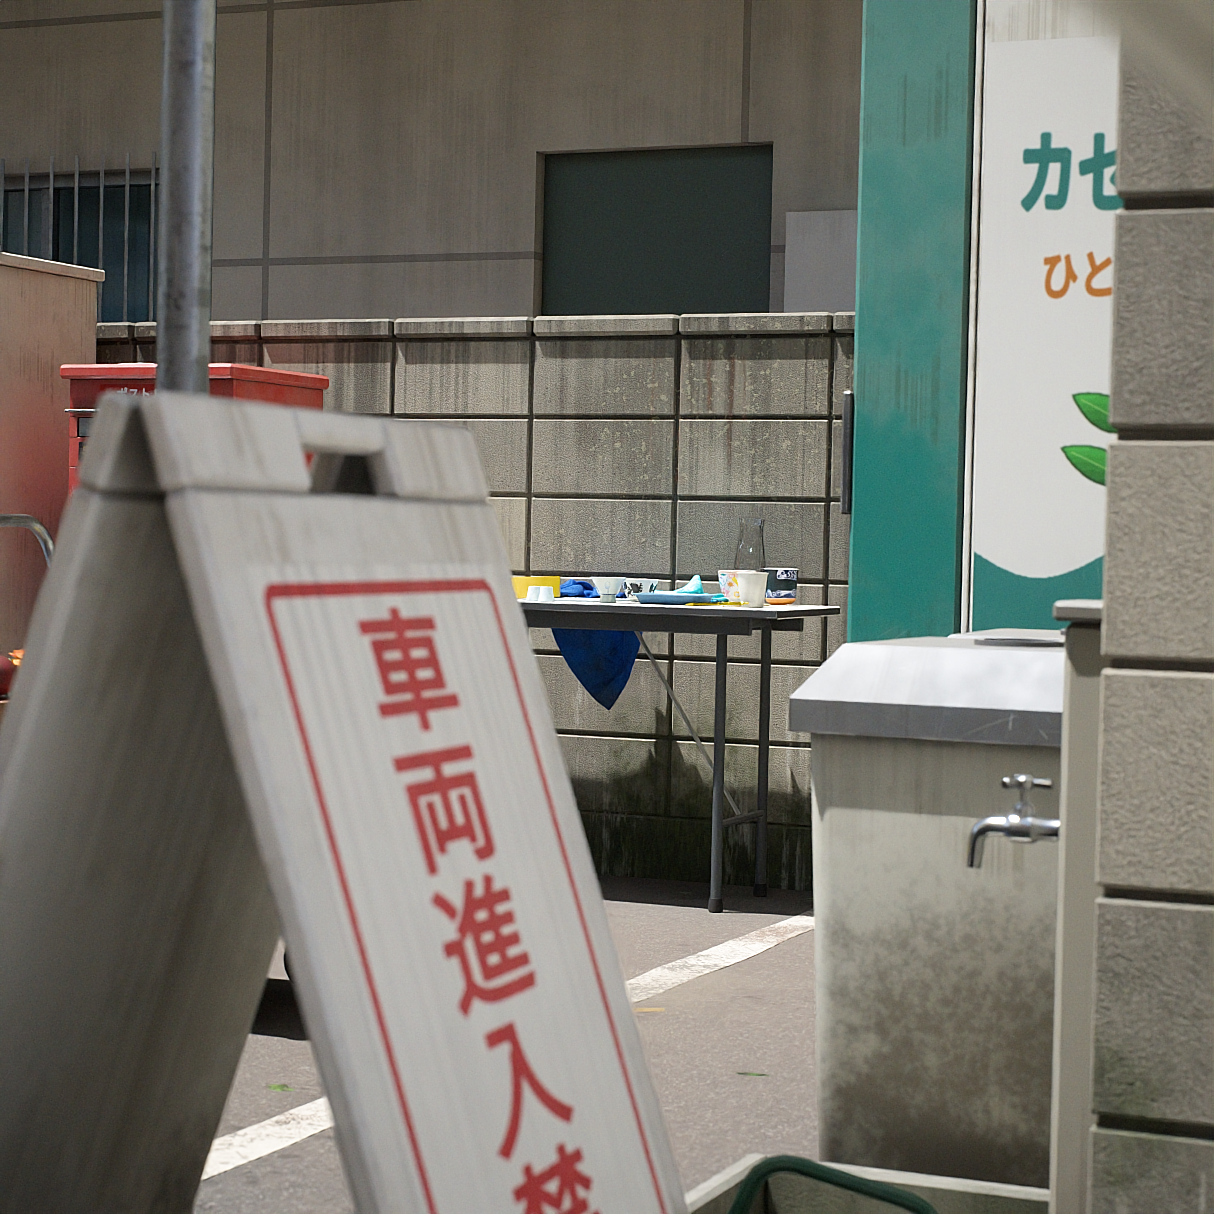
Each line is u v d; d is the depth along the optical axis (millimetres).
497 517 6551
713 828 5837
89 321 6909
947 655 3009
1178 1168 2206
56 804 1615
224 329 6849
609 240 8608
